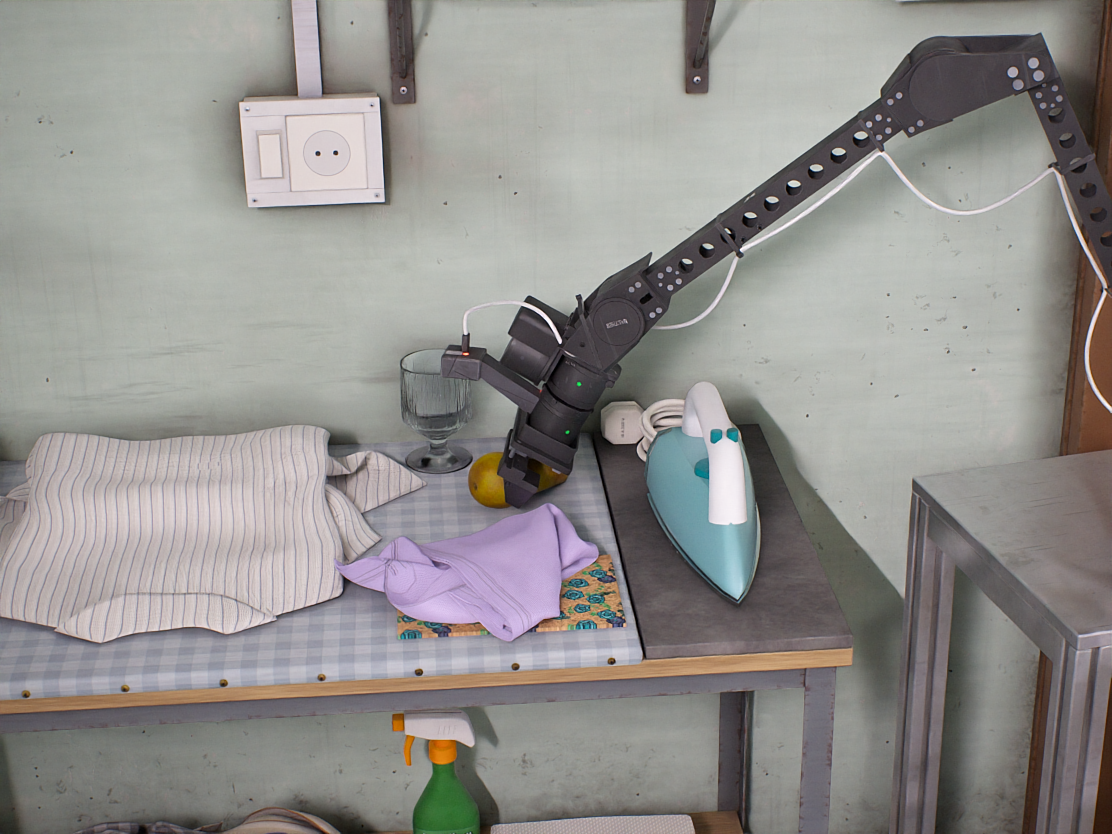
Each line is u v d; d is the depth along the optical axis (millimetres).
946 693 2412
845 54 2069
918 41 2070
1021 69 1753
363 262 2119
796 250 2155
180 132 2044
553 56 2044
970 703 2421
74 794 2365
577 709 2376
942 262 2175
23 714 1758
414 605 1793
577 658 1763
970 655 2392
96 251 2089
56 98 2018
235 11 1998
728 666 1782
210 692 1748
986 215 2157
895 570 2334
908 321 2201
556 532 1913
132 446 2071
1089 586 1827
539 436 1970
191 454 2046
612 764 2413
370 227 2103
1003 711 2429
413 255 2120
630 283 1904
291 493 1975
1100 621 1765
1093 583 1832
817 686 1813
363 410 2190
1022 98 2105
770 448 2253
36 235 2076
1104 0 2070
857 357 2214
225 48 2012
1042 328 2219
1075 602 1798
